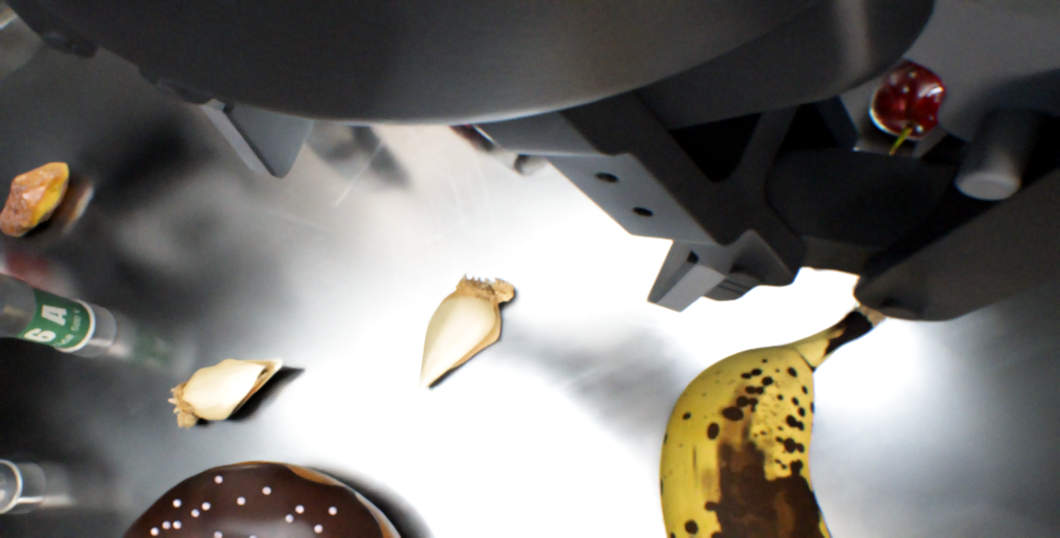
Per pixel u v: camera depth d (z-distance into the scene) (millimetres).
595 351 260
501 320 272
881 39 64
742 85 75
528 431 263
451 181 286
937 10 65
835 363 237
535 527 258
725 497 207
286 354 296
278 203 307
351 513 245
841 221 109
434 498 270
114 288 326
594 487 254
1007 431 221
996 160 72
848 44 65
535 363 266
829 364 238
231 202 314
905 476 227
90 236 335
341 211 298
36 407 330
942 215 89
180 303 315
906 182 107
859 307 232
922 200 106
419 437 275
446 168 287
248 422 297
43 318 287
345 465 282
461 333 264
